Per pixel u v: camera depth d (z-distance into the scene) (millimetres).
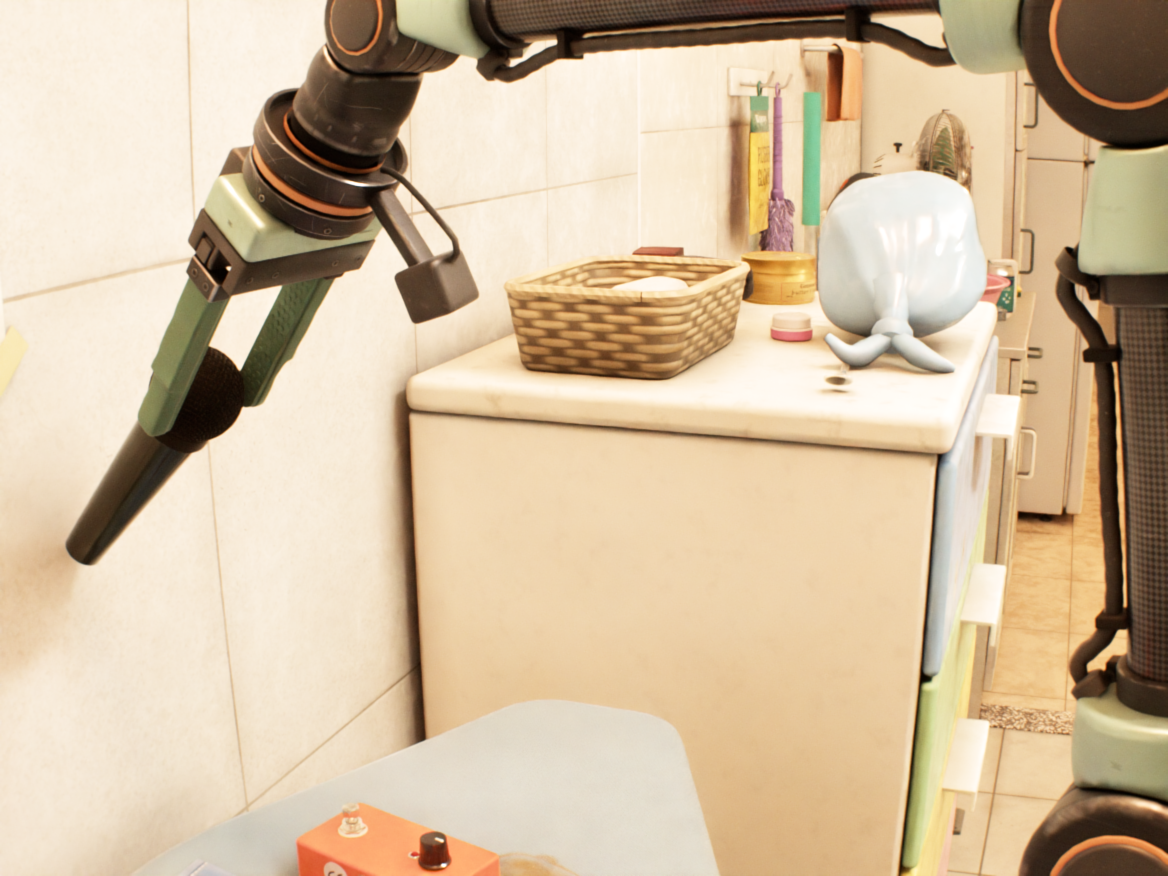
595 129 1491
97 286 739
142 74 755
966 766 1270
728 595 1035
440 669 1147
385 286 1068
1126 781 364
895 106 3301
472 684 1139
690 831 824
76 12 692
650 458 1031
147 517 801
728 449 1007
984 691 2876
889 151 3335
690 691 1066
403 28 496
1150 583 364
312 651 1002
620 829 828
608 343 1061
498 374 1091
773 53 2344
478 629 1124
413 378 1088
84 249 724
